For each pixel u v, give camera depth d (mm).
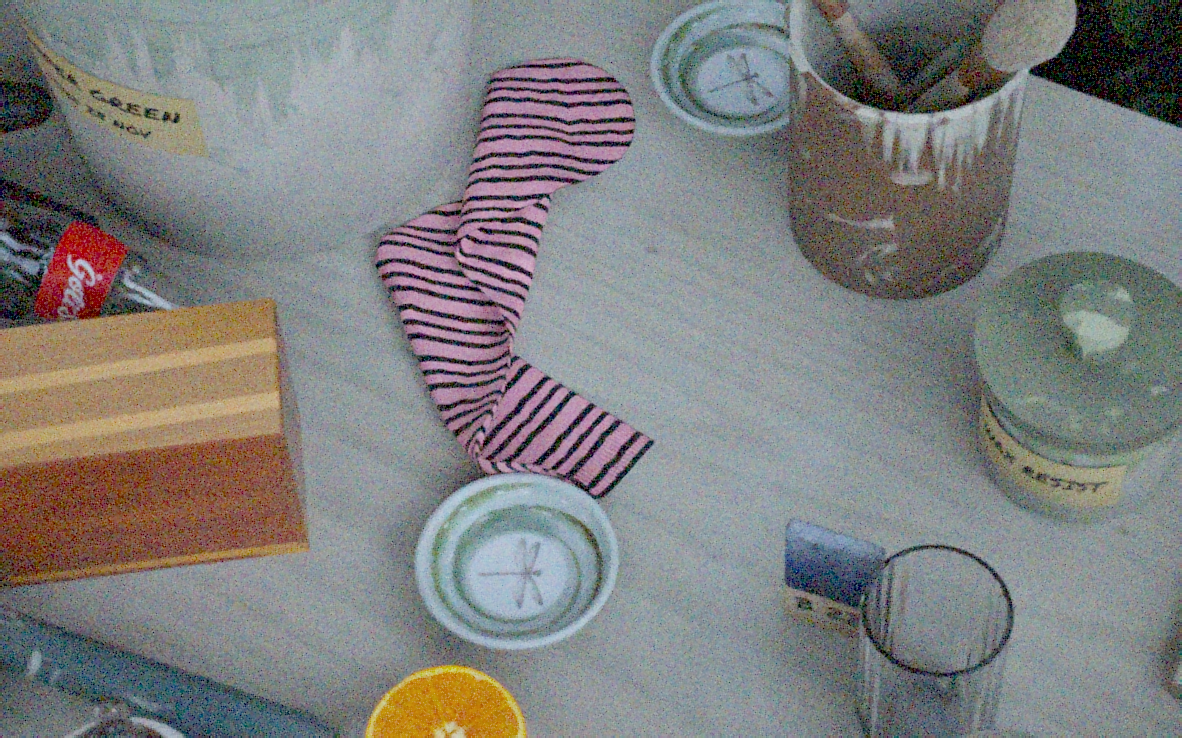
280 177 1437
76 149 1554
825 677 1343
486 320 1471
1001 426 1362
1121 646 1347
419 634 1365
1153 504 1393
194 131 1399
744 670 1347
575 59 1576
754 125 1531
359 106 1413
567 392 1443
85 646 1328
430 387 1441
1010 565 1376
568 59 1576
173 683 1317
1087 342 1320
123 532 1362
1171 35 1806
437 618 1344
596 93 1560
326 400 1448
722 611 1366
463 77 1504
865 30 1412
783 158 1532
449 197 1524
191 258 1506
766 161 1531
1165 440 1351
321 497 1414
